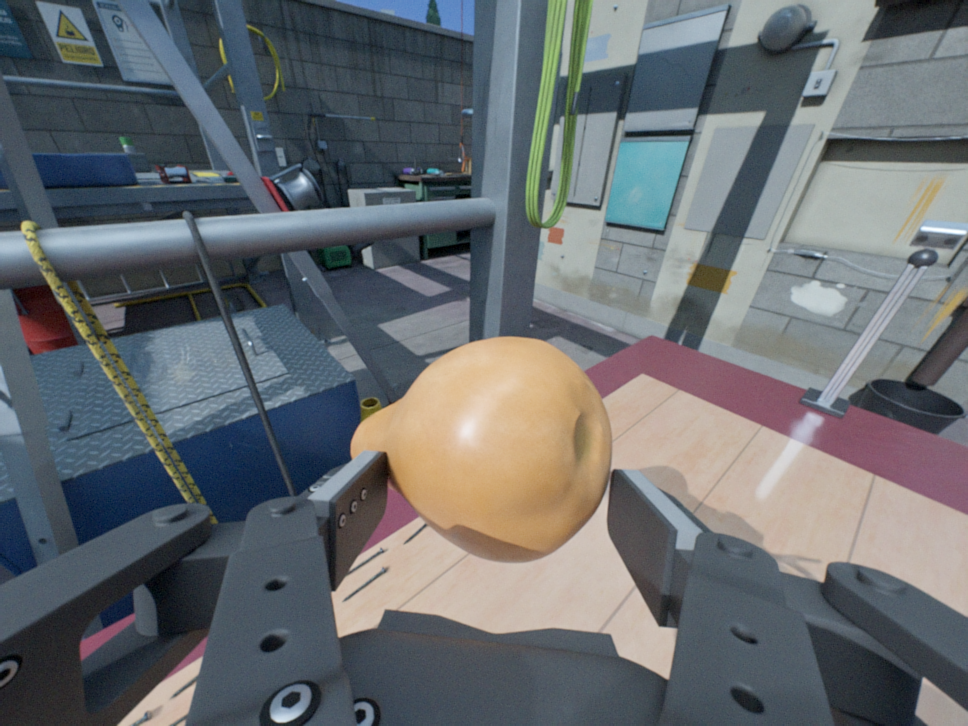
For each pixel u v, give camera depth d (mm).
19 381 636
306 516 69
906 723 53
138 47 2602
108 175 1509
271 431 520
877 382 1574
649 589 79
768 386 688
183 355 1172
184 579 63
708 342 2147
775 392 671
